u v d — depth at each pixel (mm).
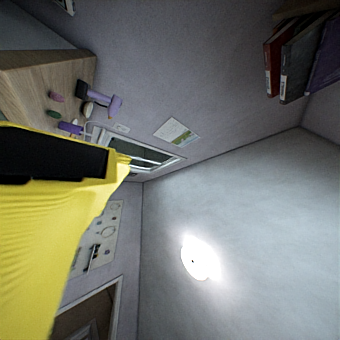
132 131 837
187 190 1674
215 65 457
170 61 431
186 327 1049
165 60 427
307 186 787
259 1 312
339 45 262
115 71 449
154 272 1599
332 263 619
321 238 672
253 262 860
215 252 1086
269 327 701
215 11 323
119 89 521
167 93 560
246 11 328
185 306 1121
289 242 760
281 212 839
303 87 383
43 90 221
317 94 604
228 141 1120
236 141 1134
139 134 882
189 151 1284
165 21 334
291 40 275
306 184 794
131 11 311
